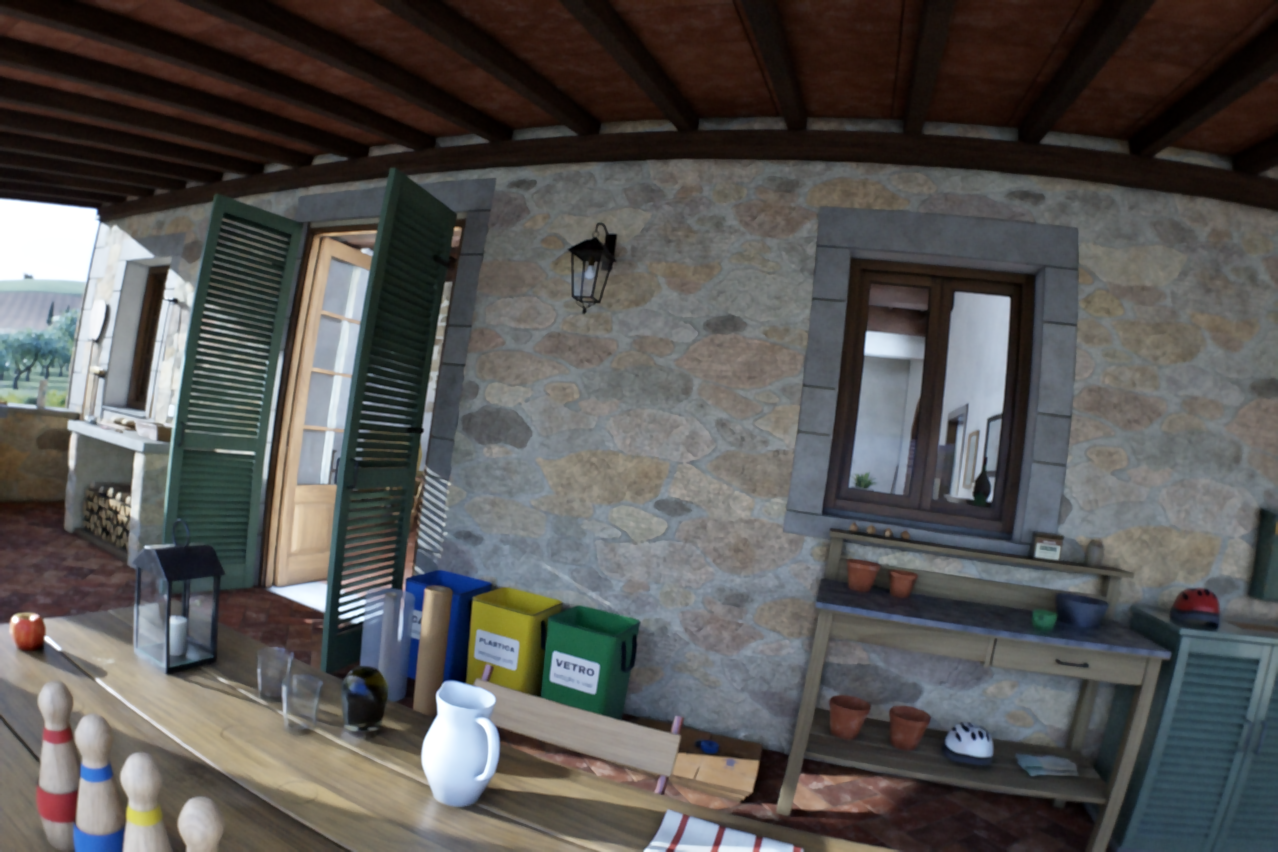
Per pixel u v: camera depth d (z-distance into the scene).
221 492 3.743
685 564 2.989
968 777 1.998
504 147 3.438
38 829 0.568
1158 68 1.623
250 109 3.033
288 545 4.213
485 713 0.897
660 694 2.987
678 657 2.977
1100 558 2.194
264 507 4.077
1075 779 1.934
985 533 2.630
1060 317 2.423
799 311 2.873
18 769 0.660
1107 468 2.309
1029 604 2.336
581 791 0.988
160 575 1.096
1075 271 2.401
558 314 3.334
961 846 1.950
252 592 3.939
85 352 5.255
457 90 2.892
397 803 0.864
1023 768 2.038
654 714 2.997
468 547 3.440
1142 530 2.229
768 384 2.907
